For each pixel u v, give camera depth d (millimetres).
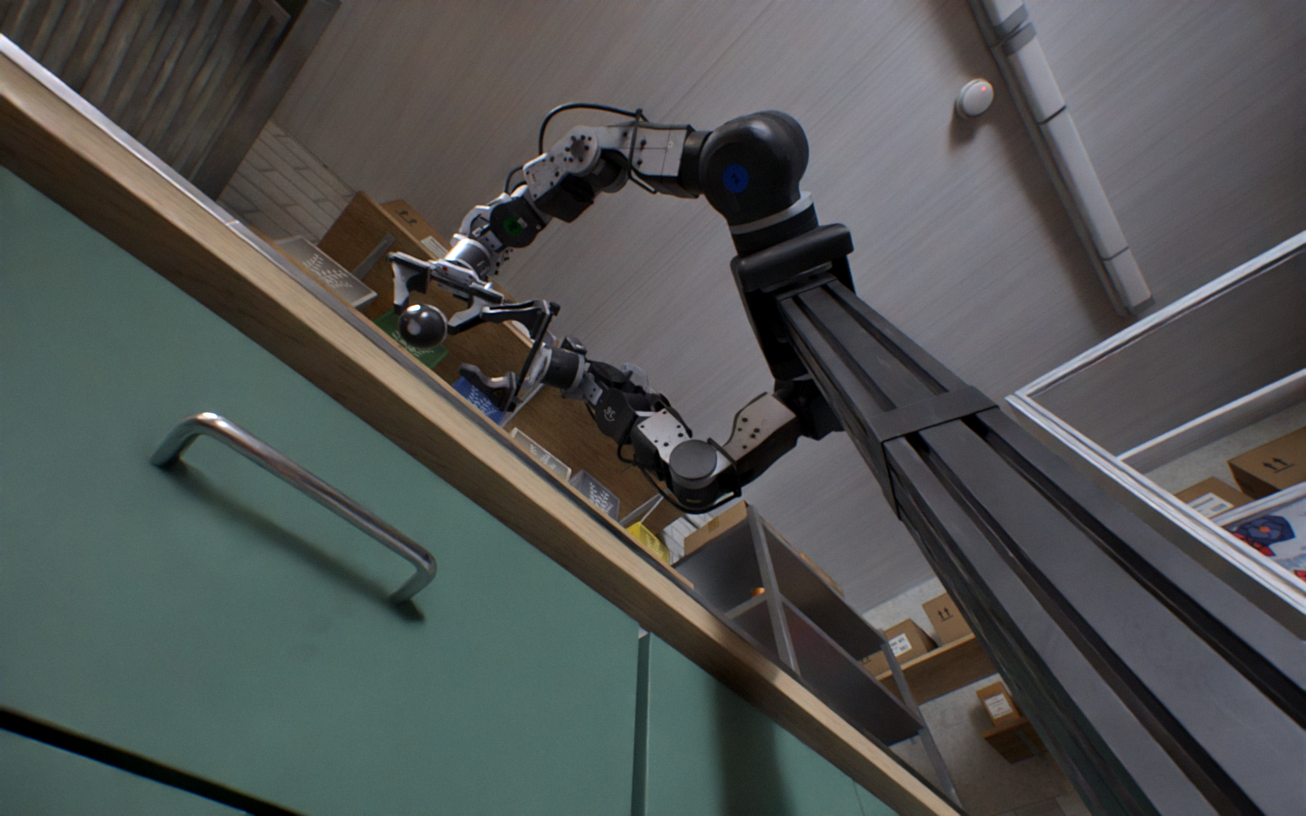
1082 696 151
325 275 1133
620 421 661
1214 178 1802
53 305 244
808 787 483
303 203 1574
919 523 262
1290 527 1422
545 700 316
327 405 325
